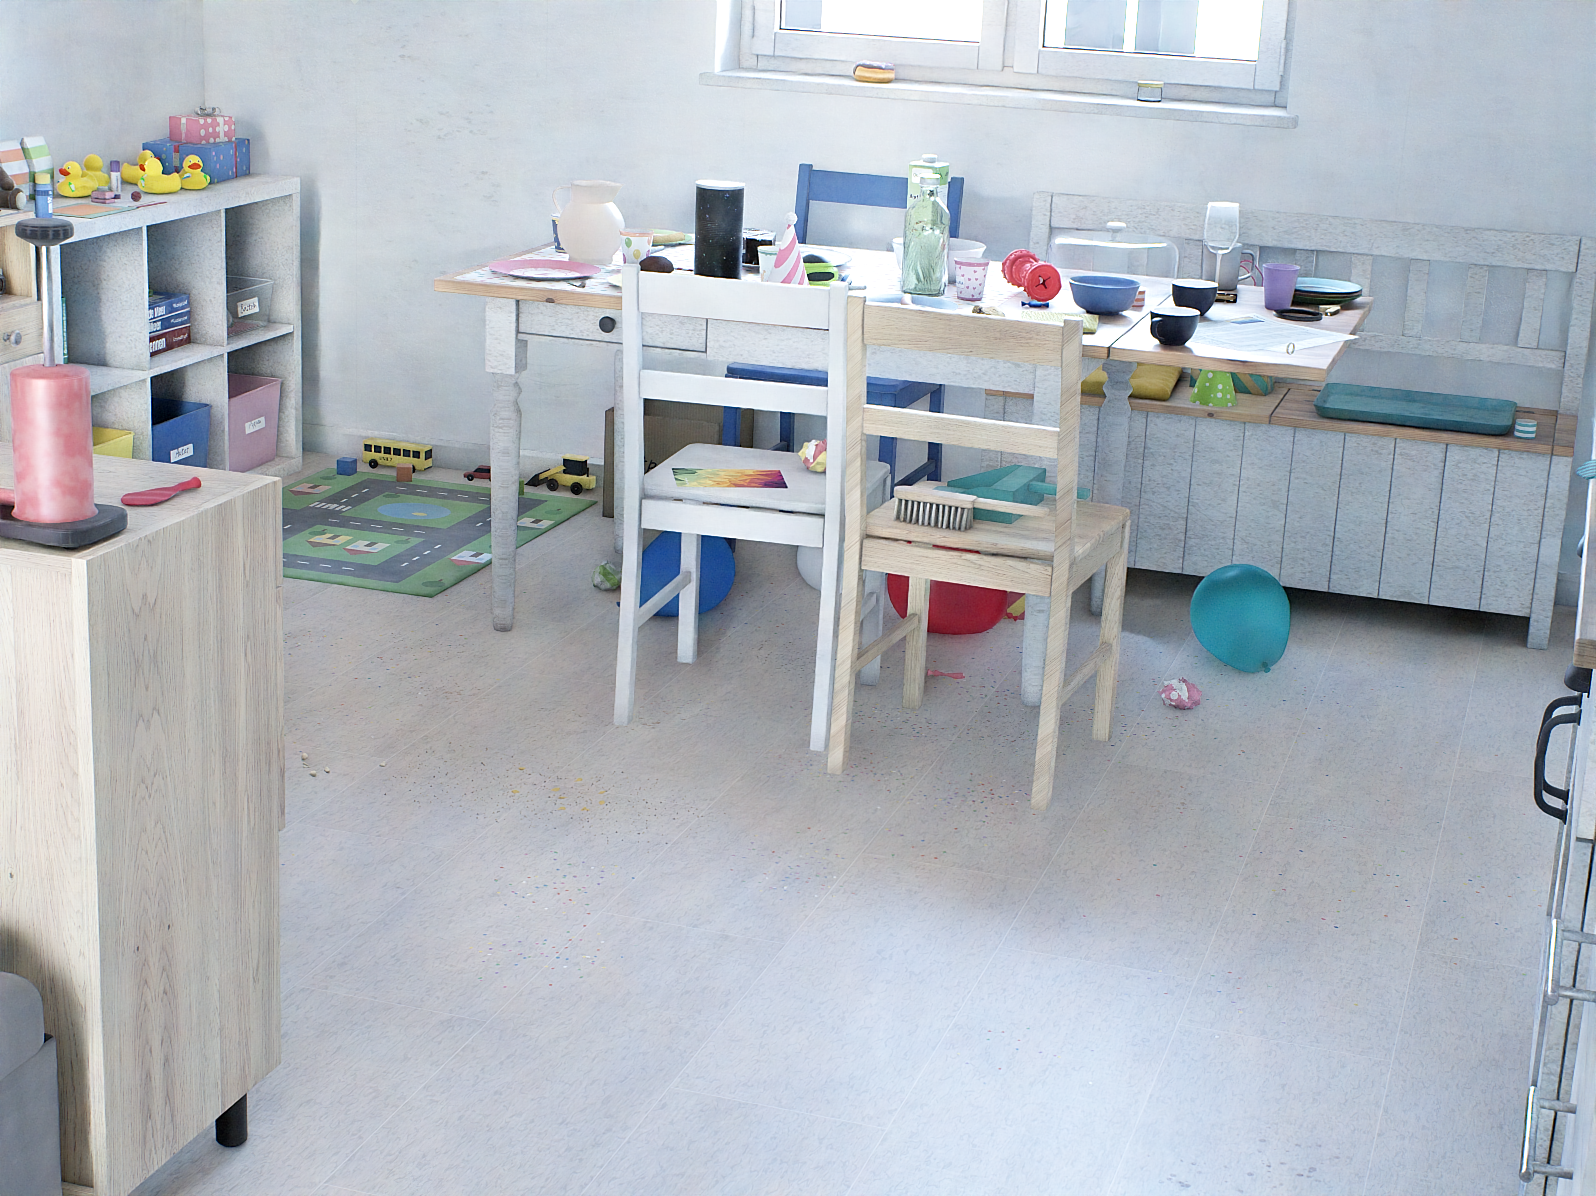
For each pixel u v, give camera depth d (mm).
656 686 5088
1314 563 5726
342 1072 3436
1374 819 4548
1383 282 5927
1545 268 5759
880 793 4561
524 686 5050
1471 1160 3342
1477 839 4475
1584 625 2531
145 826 2841
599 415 6619
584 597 5670
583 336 5160
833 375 4563
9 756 2766
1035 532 4579
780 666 5251
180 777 2901
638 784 4548
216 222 6149
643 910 4008
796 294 4529
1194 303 5098
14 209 5432
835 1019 3662
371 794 4441
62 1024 2837
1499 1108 3489
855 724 4919
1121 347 4751
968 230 6196
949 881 4180
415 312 6705
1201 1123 3407
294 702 4893
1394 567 5673
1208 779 4710
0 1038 2649
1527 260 5766
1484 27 5717
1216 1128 3396
